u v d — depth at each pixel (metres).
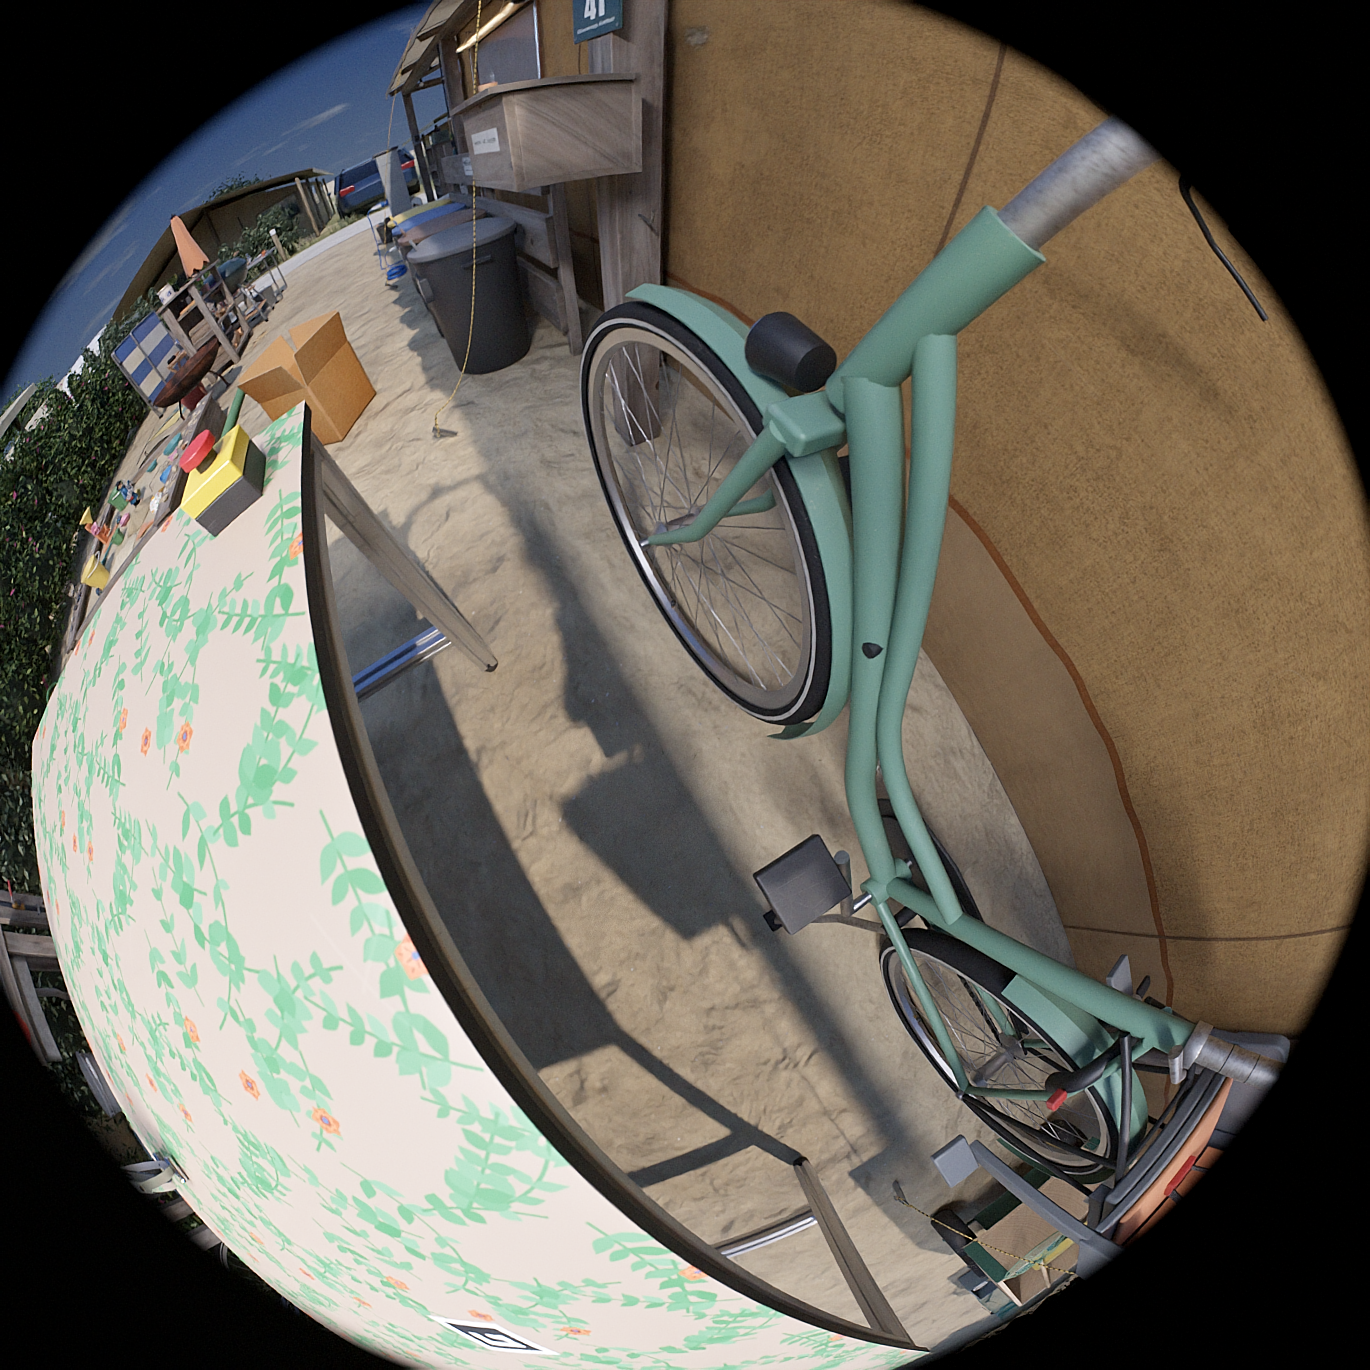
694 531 0.477
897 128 0.211
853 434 0.248
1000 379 0.465
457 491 1.157
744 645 1.015
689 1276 0.095
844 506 0.335
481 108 0.210
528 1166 0.131
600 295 1.413
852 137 0.282
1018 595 0.665
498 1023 0.203
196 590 0.232
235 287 1.470
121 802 0.172
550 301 1.156
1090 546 0.470
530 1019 0.758
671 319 0.346
